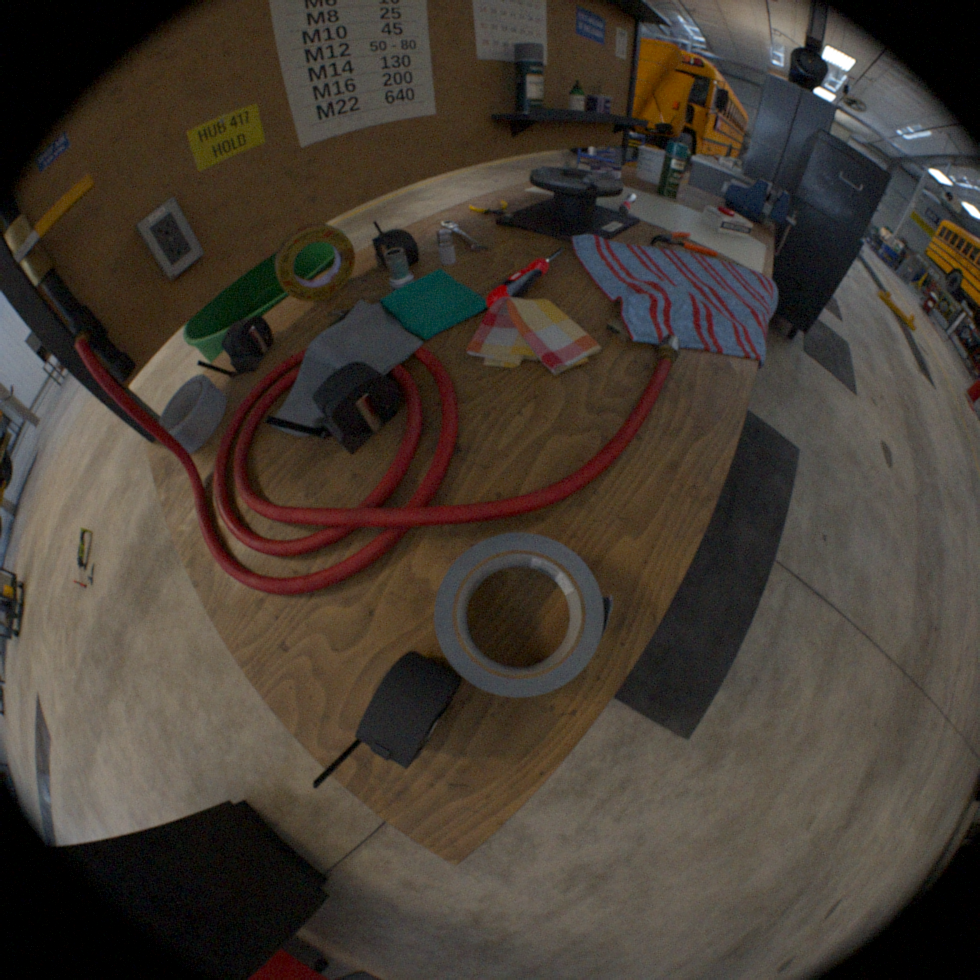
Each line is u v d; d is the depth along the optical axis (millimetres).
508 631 237
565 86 450
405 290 402
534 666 214
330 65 153
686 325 374
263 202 284
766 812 603
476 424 316
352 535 271
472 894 560
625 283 410
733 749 774
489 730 204
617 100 596
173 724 750
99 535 1148
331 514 247
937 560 924
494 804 176
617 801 741
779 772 683
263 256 351
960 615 693
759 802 637
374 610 244
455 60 259
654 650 966
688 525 268
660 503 278
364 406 279
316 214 373
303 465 303
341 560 262
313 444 313
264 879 338
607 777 787
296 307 438
